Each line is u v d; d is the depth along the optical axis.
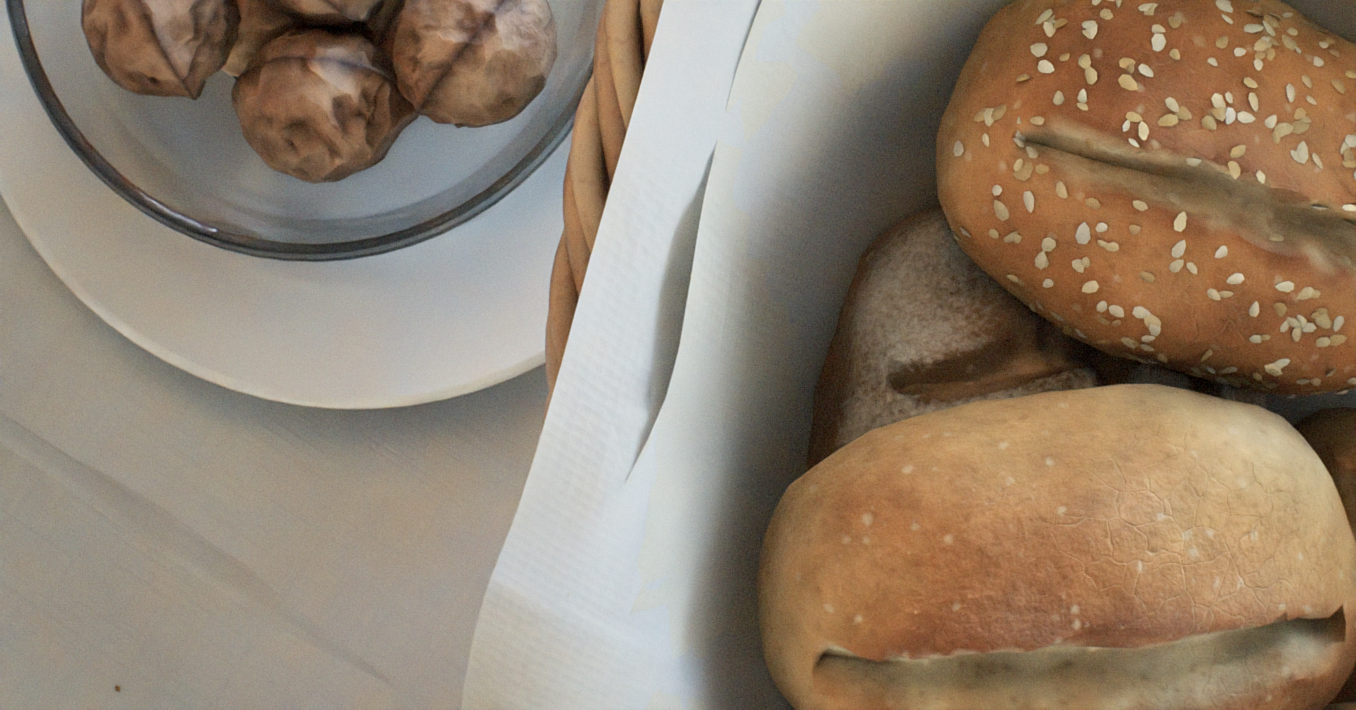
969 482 0.596
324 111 0.643
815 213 0.646
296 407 0.703
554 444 0.581
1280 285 0.613
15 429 0.699
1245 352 0.621
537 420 0.705
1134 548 0.589
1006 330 0.642
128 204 0.689
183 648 0.695
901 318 0.647
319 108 0.643
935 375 0.644
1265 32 0.619
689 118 0.581
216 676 0.695
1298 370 0.623
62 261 0.684
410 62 0.645
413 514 0.701
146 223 0.689
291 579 0.698
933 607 0.590
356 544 0.700
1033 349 0.645
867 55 0.627
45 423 0.700
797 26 0.601
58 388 0.701
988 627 0.586
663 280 0.590
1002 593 0.588
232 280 0.688
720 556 0.624
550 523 0.582
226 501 0.700
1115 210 0.609
